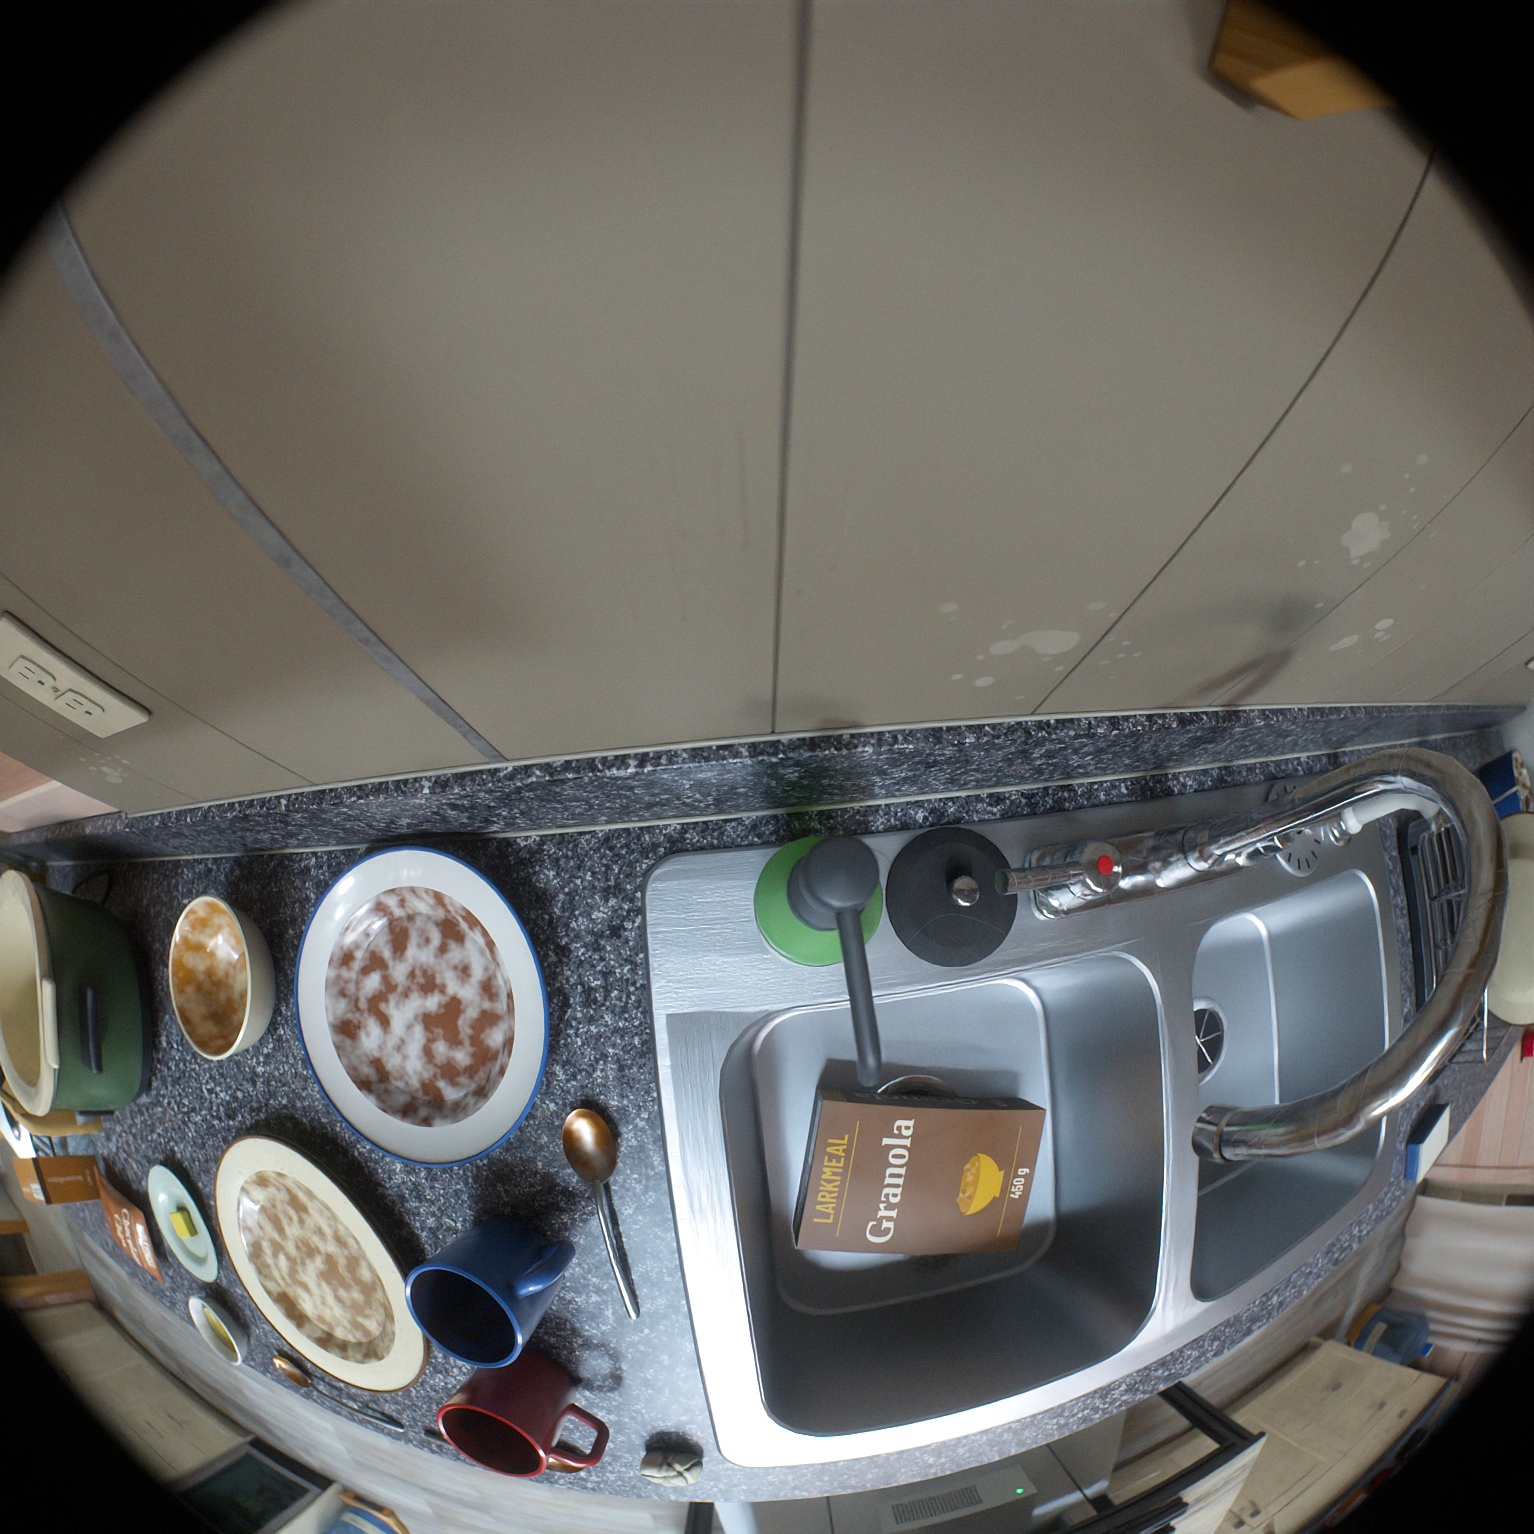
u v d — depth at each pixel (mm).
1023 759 351
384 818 333
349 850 386
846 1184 428
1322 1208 287
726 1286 293
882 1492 587
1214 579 185
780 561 178
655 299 86
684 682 245
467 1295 253
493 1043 343
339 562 136
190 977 303
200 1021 292
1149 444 123
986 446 131
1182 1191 303
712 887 382
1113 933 372
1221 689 296
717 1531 639
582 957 368
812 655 234
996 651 241
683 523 154
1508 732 442
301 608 149
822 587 190
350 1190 280
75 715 136
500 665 211
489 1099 315
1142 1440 677
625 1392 258
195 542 103
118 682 141
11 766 157
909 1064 517
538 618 186
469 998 352
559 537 151
